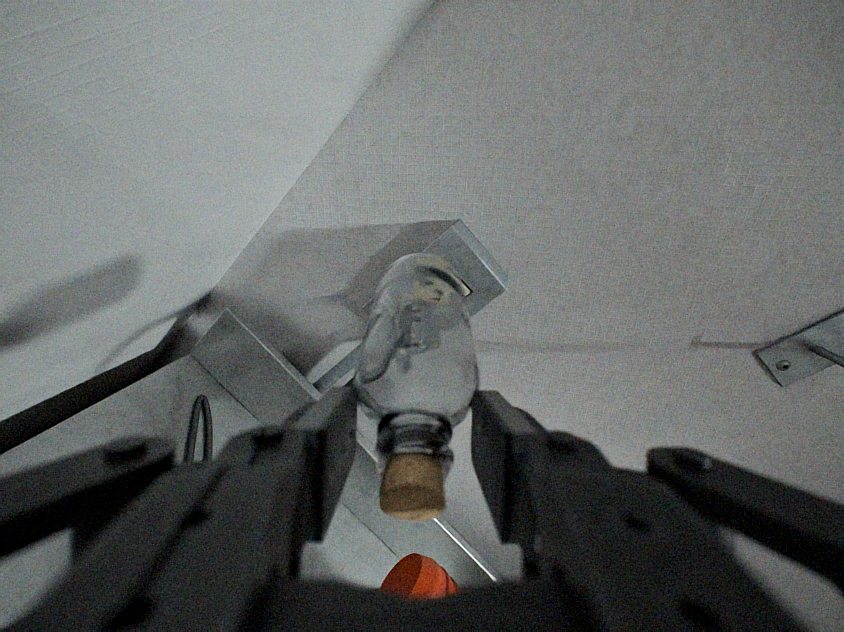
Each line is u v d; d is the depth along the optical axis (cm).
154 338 40.3
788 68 23.2
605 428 35.6
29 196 15.7
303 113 25.8
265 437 5.5
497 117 28.1
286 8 17.5
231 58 17.5
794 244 26.5
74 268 21.5
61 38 12.0
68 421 28.9
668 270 29.1
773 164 25.2
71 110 14.0
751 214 26.5
